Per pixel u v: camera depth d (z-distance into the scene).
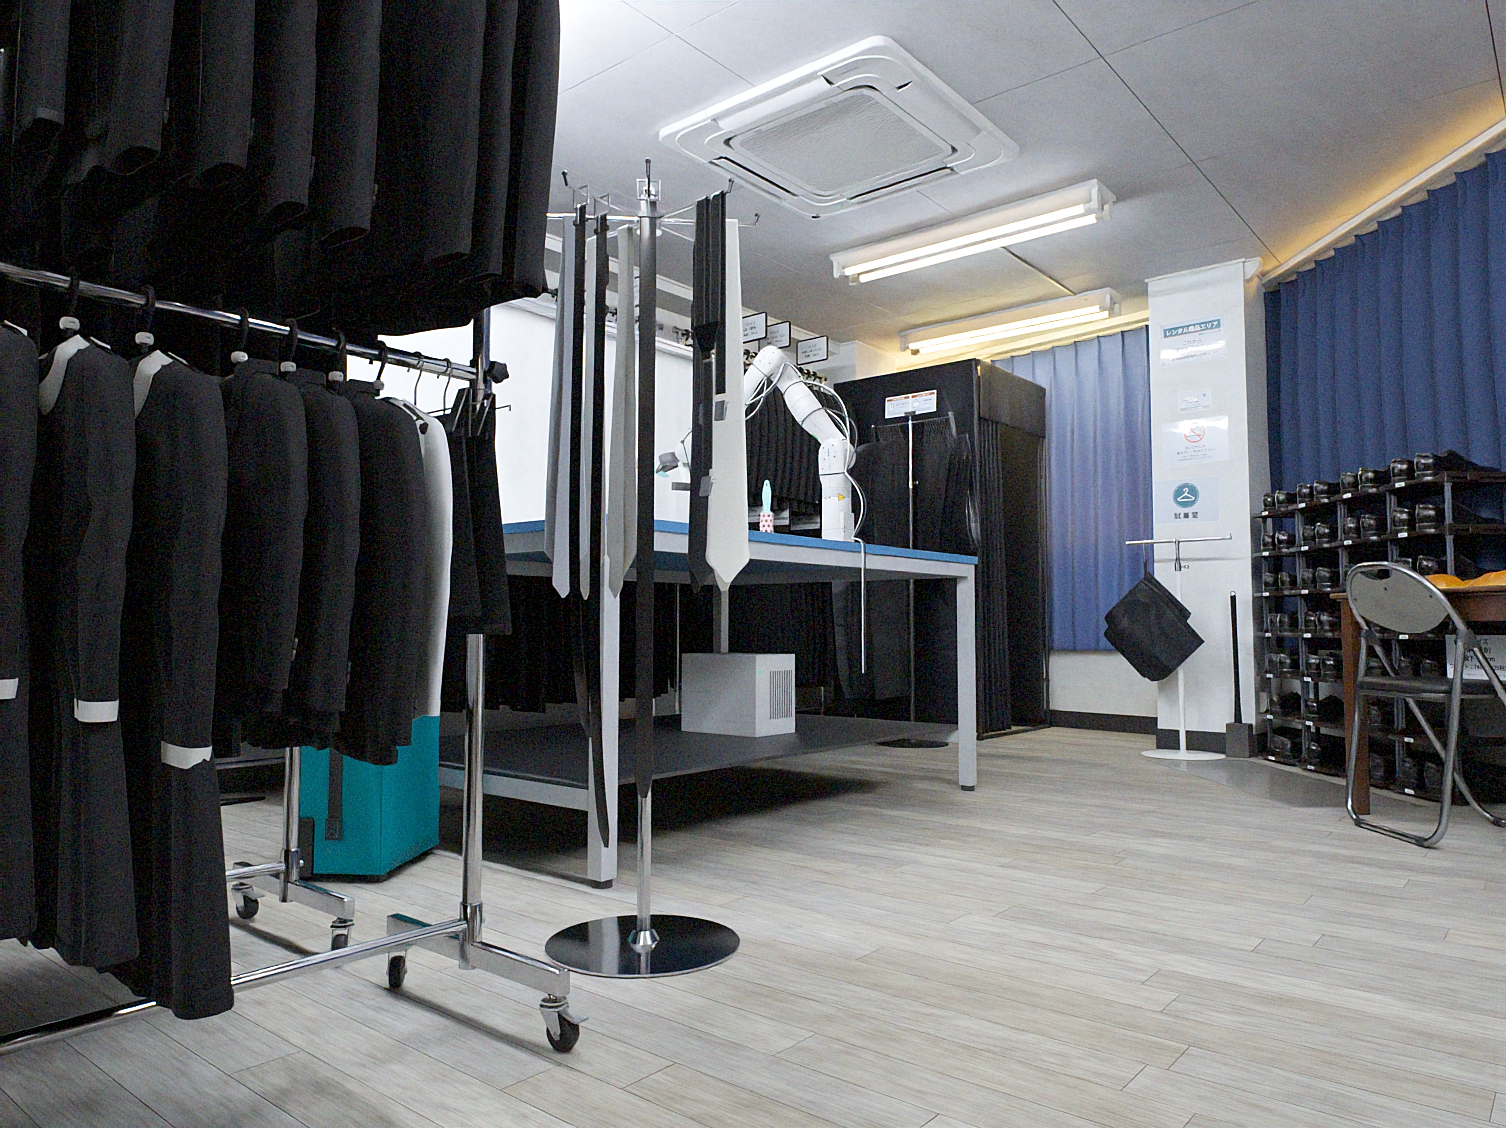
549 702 4.402
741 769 4.322
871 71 3.215
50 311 1.542
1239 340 4.931
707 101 3.465
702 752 3.001
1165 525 5.115
